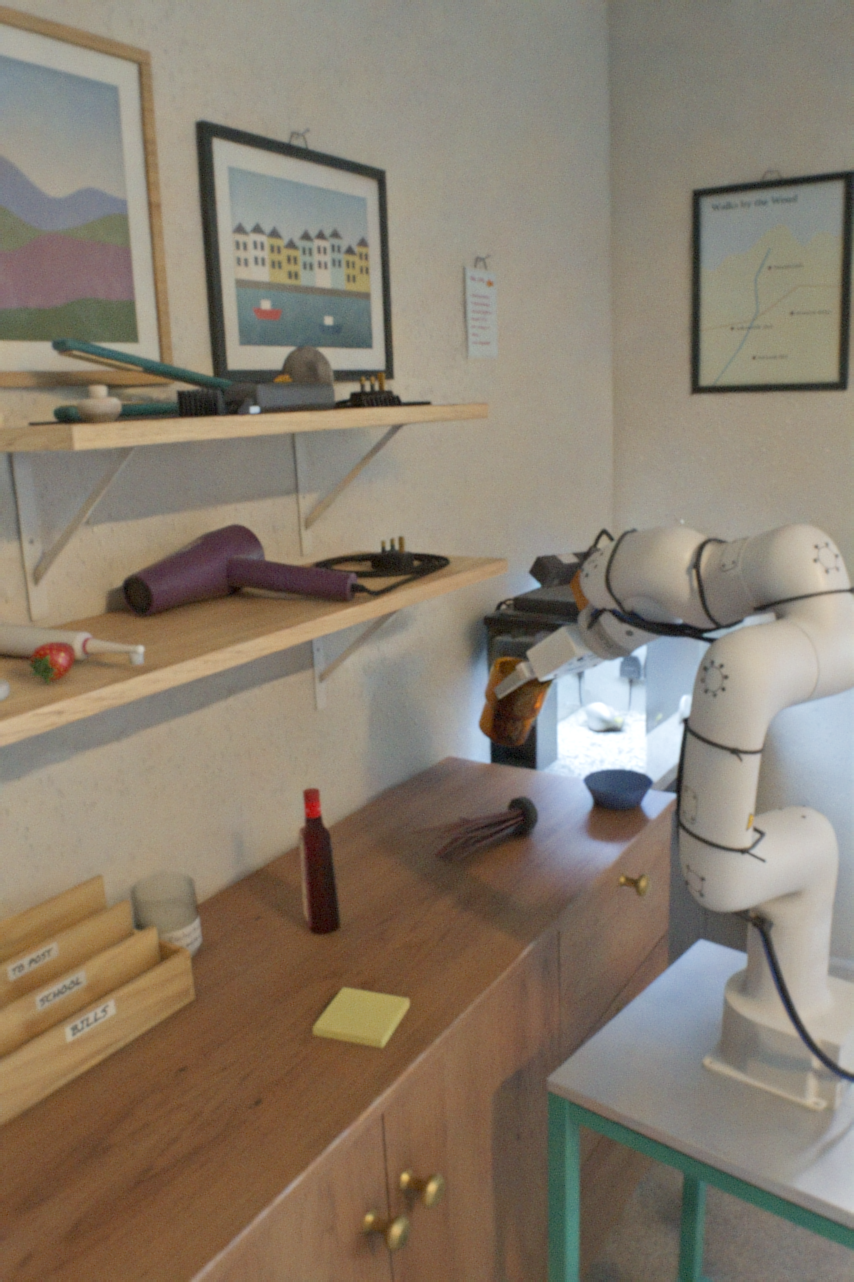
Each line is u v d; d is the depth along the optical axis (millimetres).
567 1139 1054
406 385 1651
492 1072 1149
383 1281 984
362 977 1135
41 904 1074
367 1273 957
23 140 1011
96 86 1079
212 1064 990
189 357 1246
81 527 1132
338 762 1585
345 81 1447
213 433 961
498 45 1800
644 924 1556
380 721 1674
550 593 1795
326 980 1132
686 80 2129
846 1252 1671
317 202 1409
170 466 1237
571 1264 1099
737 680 873
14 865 1094
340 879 1374
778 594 939
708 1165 942
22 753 1092
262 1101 934
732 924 2264
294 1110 920
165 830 1283
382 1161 962
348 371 1496
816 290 2080
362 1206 938
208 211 1230
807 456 2169
